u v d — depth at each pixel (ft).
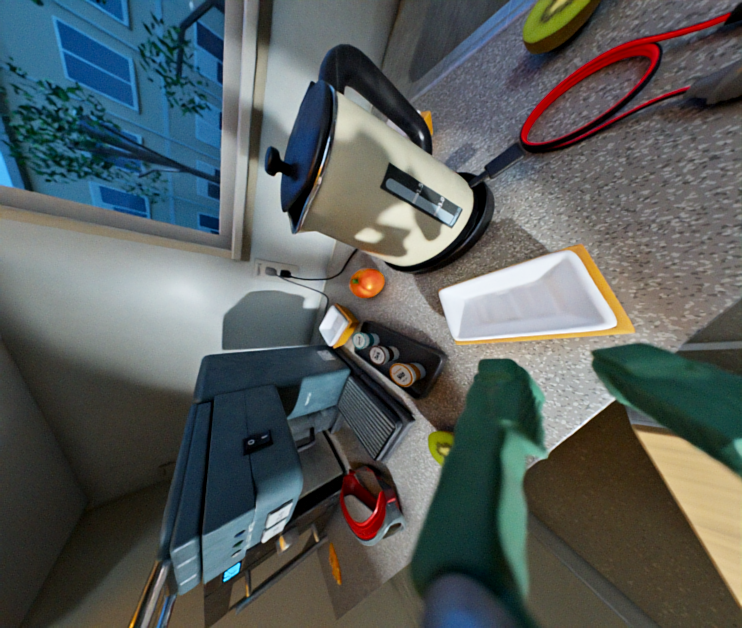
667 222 0.438
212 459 0.593
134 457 1.850
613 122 0.490
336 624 1.556
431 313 0.930
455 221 0.678
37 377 1.211
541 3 0.540
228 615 1.499
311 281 1.891
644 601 1.966
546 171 0.609
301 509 1.190
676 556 1.838
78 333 1.207
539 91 0.630
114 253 1.116
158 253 1.214
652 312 0.449
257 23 0.941
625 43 0.467
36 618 1.344
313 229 0.611
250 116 1.083
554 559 2.254
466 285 0.658
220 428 0.698
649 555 1.952
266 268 1.550
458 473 0.177
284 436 0.719
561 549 2.340
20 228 0.918
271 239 1.513
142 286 1.253
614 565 2.121
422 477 0.938
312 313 2.098
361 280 1.109
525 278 0.568
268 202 1.381
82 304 1.153
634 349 0.196
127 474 1.904
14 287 0.994
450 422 0.834
